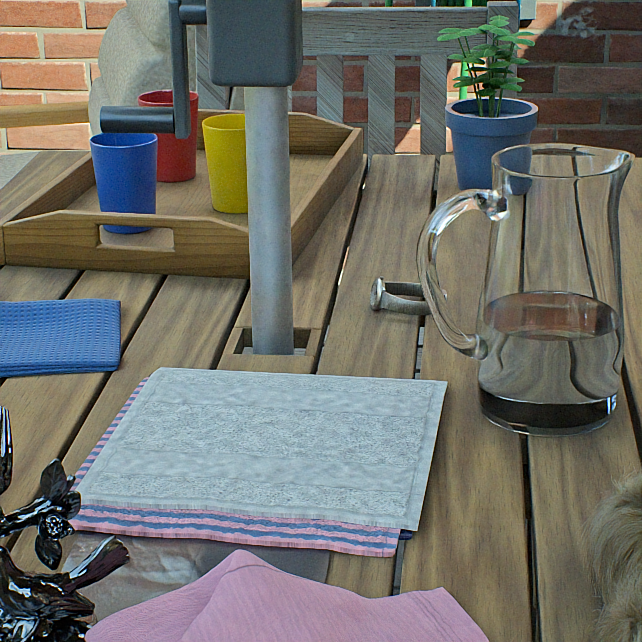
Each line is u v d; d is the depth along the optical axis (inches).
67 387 50.16
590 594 37.73
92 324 54.41
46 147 145.31
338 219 66.99
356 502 41.55
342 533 40.25
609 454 44.98
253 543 40.11
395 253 62.52
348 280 59.53
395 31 87.25
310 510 41.01
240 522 40.80
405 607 36.91
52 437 46.60
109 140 65.08
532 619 79.74
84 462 44.49
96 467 43.77
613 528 35.99
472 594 37.81
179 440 45.34
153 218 59.64
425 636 35.65
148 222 59.73
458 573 38.76
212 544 40.06
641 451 46.33
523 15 135.64
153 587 38.24
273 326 52.81
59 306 55.51
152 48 98.82
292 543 39.89
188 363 51.92
